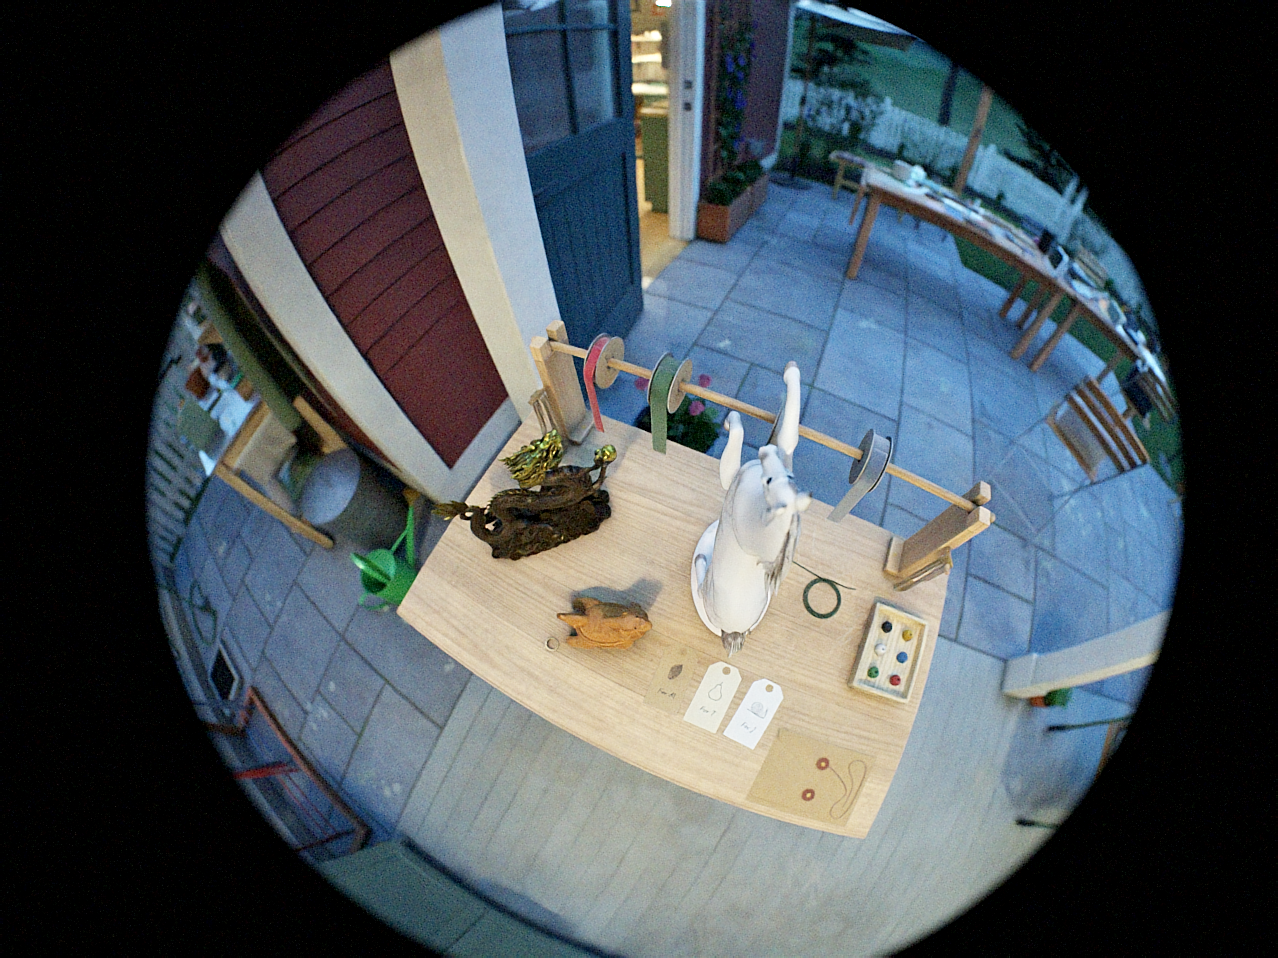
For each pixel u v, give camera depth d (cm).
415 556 140.5
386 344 88.0
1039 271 139.8
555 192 95.3
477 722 112.6
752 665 51.0
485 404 140.5
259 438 88.5
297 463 124.9
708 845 94.0
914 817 91.4
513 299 61.2
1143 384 111.9
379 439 97.1
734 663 51.2
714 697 49.0
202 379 89.6
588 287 141.2
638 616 46.6
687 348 190.7
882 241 264.0
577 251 123.3
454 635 52.4
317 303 61.1
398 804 93.5
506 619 53.9
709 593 43.0
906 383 182.9
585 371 47.8
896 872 80.4
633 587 56.4
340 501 106.3
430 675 119.2
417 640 125.0
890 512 148.7
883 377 184.1
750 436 165.7
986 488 38.7
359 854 58.8
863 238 199.0
